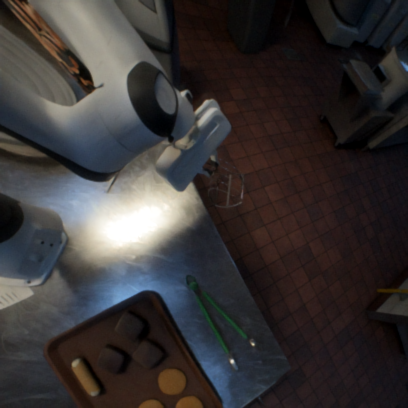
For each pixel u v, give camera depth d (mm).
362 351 1990
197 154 376
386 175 2422
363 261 2081
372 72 1217
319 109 2028
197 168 398
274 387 1558
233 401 571
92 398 400
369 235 2157
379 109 1531
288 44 1960
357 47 2663
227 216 1505
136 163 502
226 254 602
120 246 477
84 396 389
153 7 689
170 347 510
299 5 2146
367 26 2307
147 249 508
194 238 565
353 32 2106
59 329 387
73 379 384
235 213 1534
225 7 1619
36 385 357
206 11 1521
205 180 1450
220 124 374
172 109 210
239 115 1605
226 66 1579
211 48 1520
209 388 526
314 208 1860
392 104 1619
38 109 153
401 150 2693
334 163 2029
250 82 1679
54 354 368
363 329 2013
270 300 1601
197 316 552
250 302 622
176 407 490
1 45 344
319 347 1765
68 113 166
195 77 1443
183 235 552
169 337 511
